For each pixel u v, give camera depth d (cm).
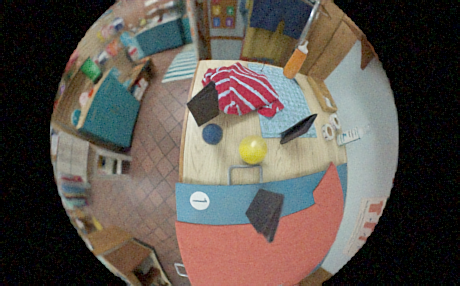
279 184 22.1
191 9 37.7
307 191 21.2
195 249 16.0
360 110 16.5
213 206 20.5
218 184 24.0
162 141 118.0
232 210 20.3
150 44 149.1
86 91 34.3
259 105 26.6
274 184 22.1
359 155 18.1
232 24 64.4
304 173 24.8
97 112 49.1
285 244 16.0
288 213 19.7
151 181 103.0
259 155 18.8
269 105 27.4
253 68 35.6
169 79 148.1
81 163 26.0
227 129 28.0
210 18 57.7
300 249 14.3
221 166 25.3
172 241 79.7
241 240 17.4
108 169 74.4
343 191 19.8
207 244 16.8
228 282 10.4
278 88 32.9
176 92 140.1
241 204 20.8
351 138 19.6
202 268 13.3
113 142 83.3
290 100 31.5
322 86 36.2
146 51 165.6
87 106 33.2
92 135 51.6
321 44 26.6
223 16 55.9
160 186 102.1
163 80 147.9
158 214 90.9
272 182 22.3
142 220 84.4
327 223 16.2
